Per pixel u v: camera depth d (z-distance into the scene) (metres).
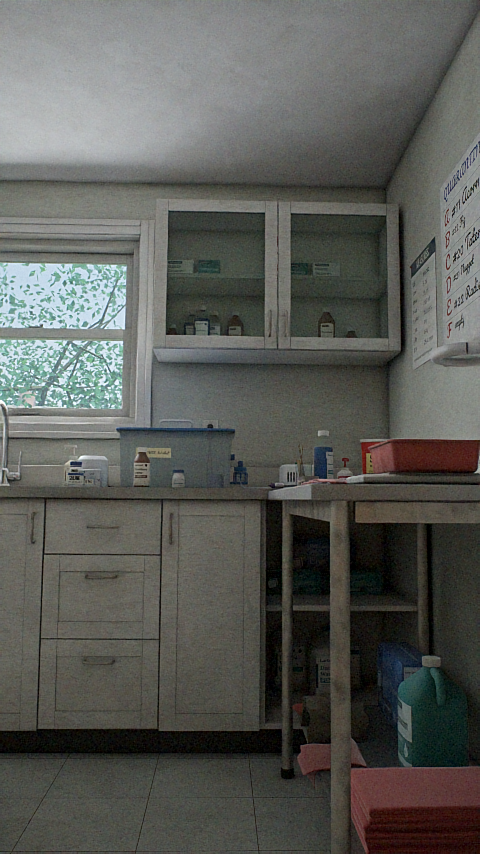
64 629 2.286
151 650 2.288
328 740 1.823
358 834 1.314
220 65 2.249
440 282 2.319
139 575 2.316
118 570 2.311
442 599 2.259
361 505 1.246
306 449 2.995
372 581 2.664
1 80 2.337
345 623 1.220
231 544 2.335
